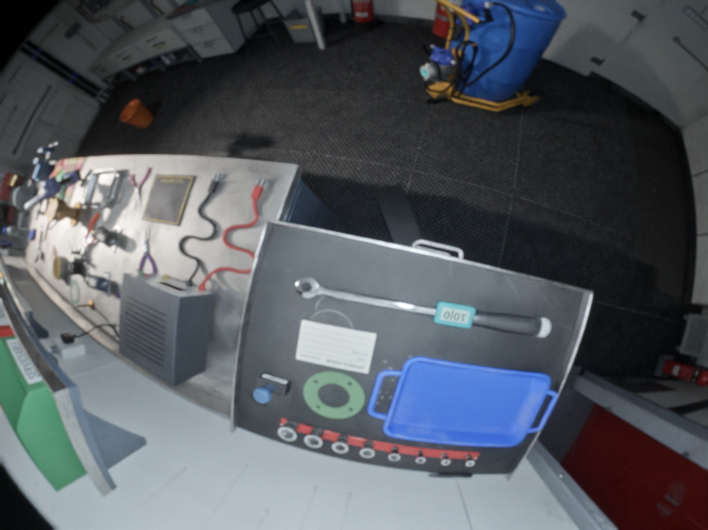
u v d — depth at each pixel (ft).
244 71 5.007
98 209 1.789
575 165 4.861
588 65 4.467
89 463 0.333
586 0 2.231
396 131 4.891
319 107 4.927
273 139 4.900
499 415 1.430
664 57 2.563
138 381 1.429
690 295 4.517
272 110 4.934
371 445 1.374
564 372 1.395
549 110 4.922
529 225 4.809
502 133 4.889
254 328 1.471
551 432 4.621
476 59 3.418
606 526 0.546
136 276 1.370
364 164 4.863
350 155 4.872
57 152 3.959
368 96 4.932
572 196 4.832
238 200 1.776
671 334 4.685
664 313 4.712
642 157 4.861
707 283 3.897
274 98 4.949
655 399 3.040
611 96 4.966
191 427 1.255
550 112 4.919
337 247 1.489
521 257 4.785
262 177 1.782
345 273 1.483
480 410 1.433
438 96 4.571
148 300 1.318
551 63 5.000
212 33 3.799
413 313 1.473
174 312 1.315
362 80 4.954
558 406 4.650
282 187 1.778
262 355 1.465
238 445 1.287
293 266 1.485
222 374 1.724
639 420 2.555
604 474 3.059
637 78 3.977
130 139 4.968
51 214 1.352
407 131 4.890
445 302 1.399
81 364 1.125
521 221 4.812
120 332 1.309
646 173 4.845
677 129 4.812
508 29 2.451
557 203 4.825
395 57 4.986
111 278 1.757
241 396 1.453
